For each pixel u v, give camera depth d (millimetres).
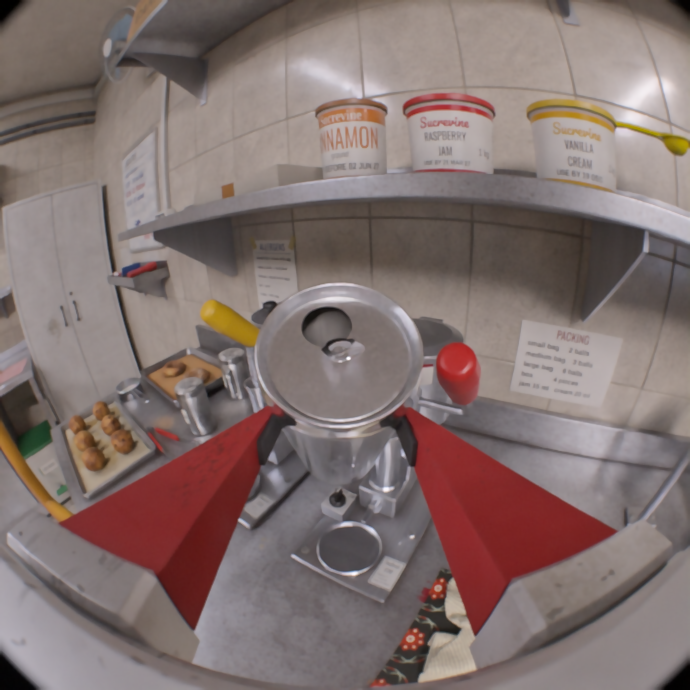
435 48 351
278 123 579
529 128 349
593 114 170
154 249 1090
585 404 462
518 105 338
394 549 366
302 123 552
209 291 952
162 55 458
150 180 927
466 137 265
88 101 1058
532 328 481
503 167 404
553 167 234
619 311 376
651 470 365
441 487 60
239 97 596
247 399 759
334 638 244
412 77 402
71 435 556
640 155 250
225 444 75
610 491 369
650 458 372
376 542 376
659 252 294
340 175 358
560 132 205
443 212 493
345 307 112
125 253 1313
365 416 90
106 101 1023
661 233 142
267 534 404
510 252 458
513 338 510
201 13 349
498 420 560
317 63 467
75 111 1007
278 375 96
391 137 479
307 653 220
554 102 189
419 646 222
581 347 438
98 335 1421
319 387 94
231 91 599
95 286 1353
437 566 338
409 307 603
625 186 294
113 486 445
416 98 264
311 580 331
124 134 977
